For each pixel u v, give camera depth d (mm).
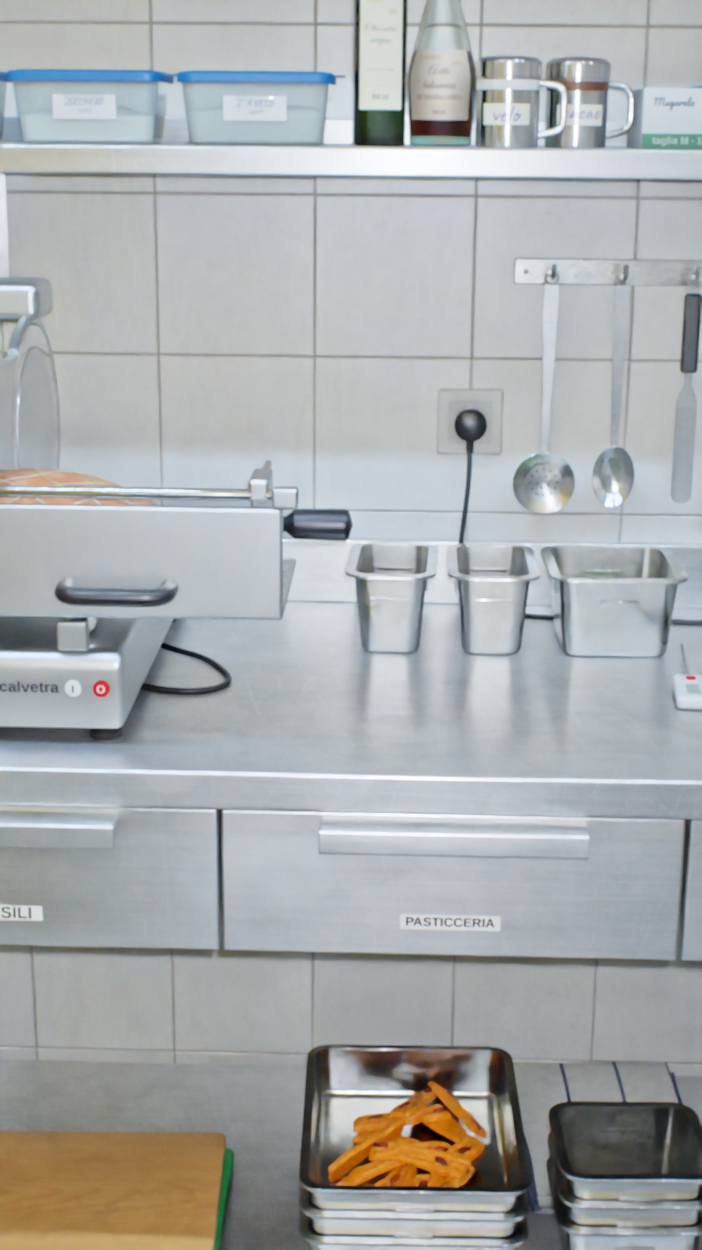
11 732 1782
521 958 2435
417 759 1716
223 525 1662
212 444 2241
